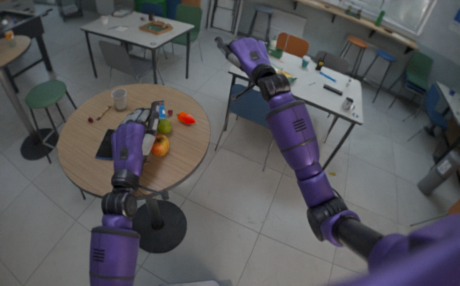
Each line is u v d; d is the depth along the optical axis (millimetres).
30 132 1871
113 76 2943
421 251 116
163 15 3865
